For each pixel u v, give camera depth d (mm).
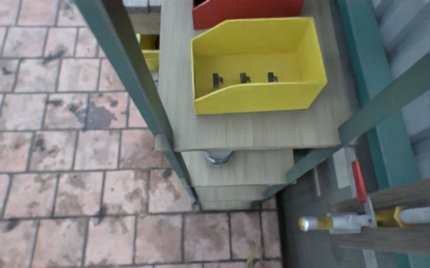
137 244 1536
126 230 1558
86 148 1709
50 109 1788
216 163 779
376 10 752
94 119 1774
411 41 650
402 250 420
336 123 473
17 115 1768
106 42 239
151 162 1692
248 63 503
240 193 1167
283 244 1496
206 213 1604
